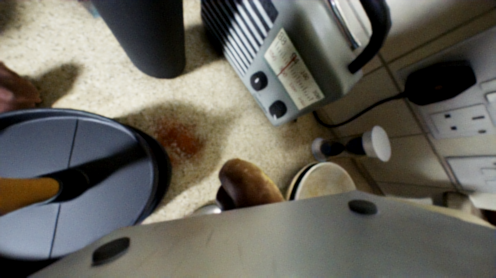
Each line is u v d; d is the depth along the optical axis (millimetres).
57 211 97
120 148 118
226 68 241
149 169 124
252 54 183
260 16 146
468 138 199
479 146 197
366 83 235
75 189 97
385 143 214
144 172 122
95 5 104
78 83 153
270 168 244
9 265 85
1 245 85
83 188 103
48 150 100
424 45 170
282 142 267
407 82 183
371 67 217
